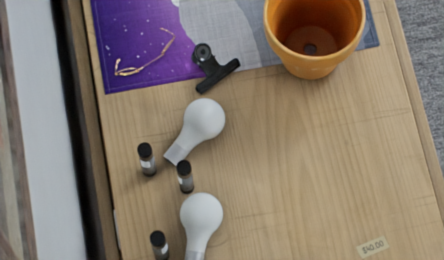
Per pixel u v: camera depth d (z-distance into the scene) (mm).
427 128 1629
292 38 1641
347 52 1515
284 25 1619
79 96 1983
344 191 1565
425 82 2450
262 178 1571
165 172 1572
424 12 2515
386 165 1581
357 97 1620
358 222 1548
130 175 1570
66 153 1554
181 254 1528
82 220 1614
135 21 1660
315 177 1572
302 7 1612
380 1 1680
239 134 1596
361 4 1530
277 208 1554
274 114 1608
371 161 1583
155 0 1674
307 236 1540
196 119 1545
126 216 1547
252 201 1558
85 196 1737
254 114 1608
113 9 1667
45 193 1231
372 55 1646
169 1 1674
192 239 1501
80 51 1669
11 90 951
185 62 1636
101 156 1606
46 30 1584
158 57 1634
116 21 1659
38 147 1242
